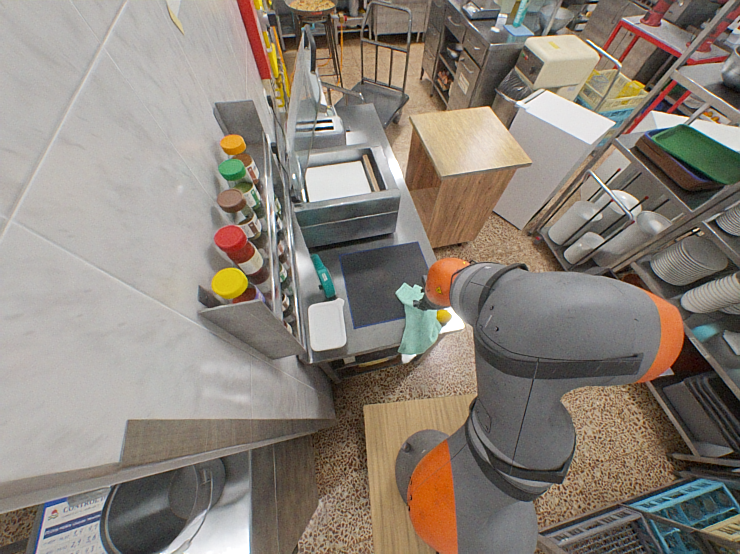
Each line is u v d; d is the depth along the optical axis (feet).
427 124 5.542
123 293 0.776
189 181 1.298
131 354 0.762
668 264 4.715
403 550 2.390
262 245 1.703
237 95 2.573
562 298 0.843
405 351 3.301
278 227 2.386
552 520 4.740
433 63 10.339
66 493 0.864
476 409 1.300
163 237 1.012
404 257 3.864
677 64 4.039
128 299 0.790
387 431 2.831
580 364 0.833
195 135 1.467
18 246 0.540
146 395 0.786
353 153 3.783
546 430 1.011
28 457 0.491
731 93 3.780
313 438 5.213
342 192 3.552
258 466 2.479
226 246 1.295
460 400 3.001
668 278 4.818
